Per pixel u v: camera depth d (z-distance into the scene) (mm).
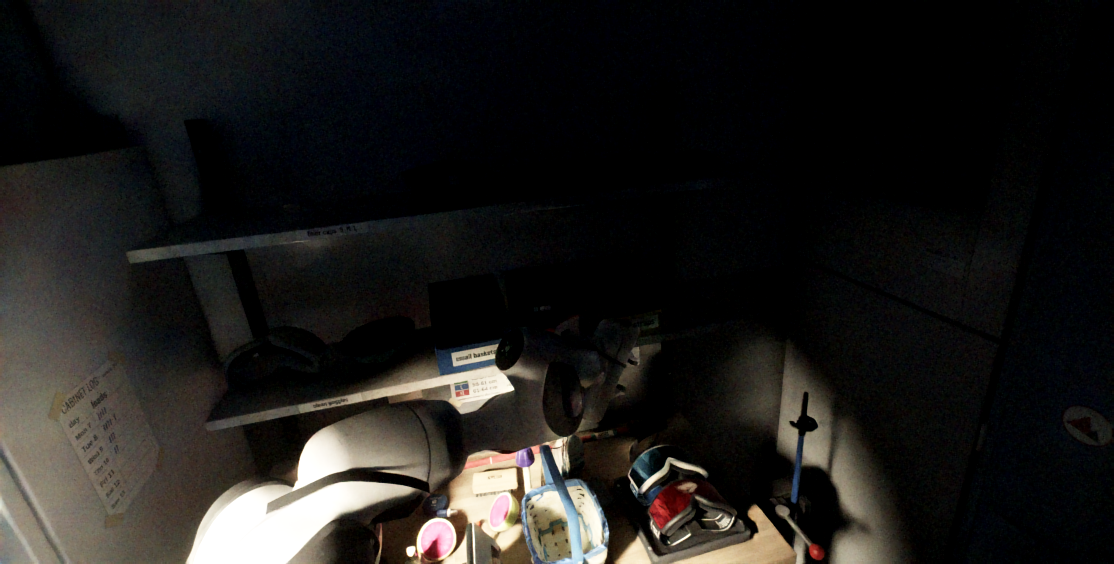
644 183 928
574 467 1232
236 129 986
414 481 514
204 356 1038
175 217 1008
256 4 931
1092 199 717
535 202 859
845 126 1150
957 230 935
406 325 1094
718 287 1395
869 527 1271
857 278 1185
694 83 1192
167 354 911
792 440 1529
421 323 1210
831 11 1139
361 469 486
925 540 1111
